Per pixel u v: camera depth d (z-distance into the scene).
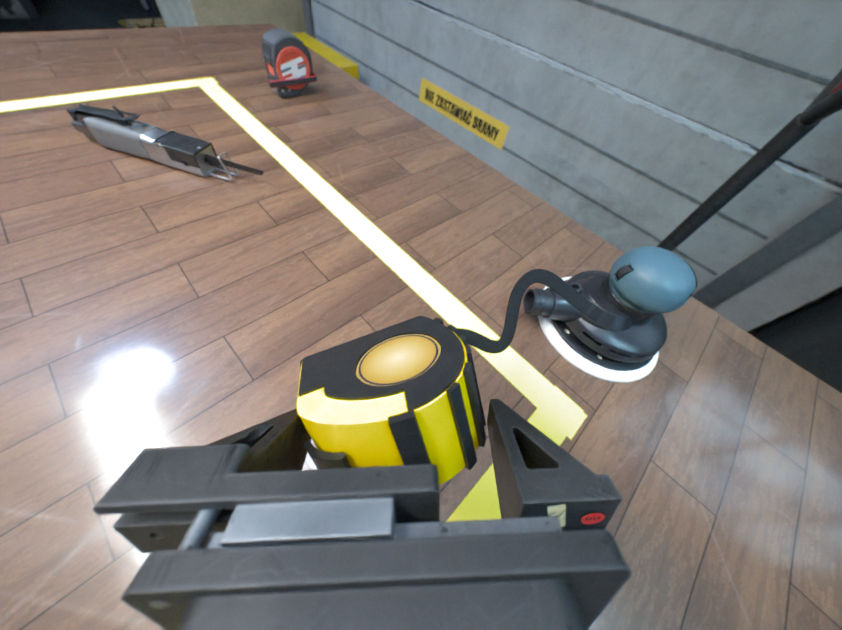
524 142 1.139
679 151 0.841
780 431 0.331
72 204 0.374
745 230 0.826
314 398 0.123
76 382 0.260
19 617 0.182
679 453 0.300
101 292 0.312
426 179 0.520
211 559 0.064
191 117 0.527
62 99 0.501
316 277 0.363
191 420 0.256
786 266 0.809
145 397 0.261
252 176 0.457
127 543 0.207
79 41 0.633
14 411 0.242
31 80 0.521
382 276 0.379
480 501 0.251
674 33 0.773
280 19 1.701
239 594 0.062
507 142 1.187
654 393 0.337
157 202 0.397
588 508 0.097
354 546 0.065
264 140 0.518
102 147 0.446
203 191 0.422
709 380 0.358
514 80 1.054
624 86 0.893
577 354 0.340
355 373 0.129
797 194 0.729
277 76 0.583
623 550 0.246
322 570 0.062
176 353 0.286
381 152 0.550
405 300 0.362
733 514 0.274
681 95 0.820
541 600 0.059
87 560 0.200
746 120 0.761
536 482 0.100
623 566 0.061
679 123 0.813
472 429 0.124
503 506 0.119
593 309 0.204
